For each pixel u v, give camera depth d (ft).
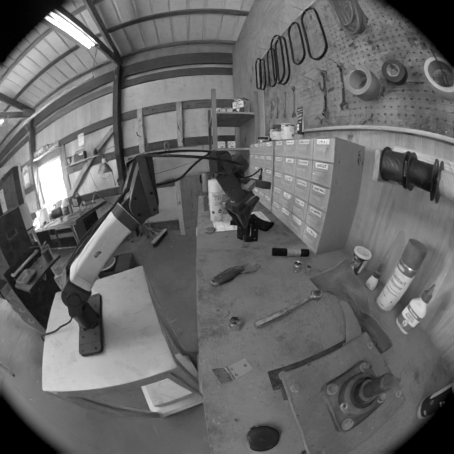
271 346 0.841
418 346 0.358
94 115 5.296
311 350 0.758
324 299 1.124
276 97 2.445
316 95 1.532
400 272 0.707
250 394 0.563
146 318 1.048
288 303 1.150
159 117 6.307
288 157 2.162
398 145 0.742
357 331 0.676
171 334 2.199
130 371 0.636
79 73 3.265
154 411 1.400
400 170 0.595
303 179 1.789
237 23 3.067
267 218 2.656
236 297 1.253
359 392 0.255
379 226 1.180
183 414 1.659
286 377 0.513
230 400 0.536
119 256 5.854
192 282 5.352
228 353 0.820
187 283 5.306
